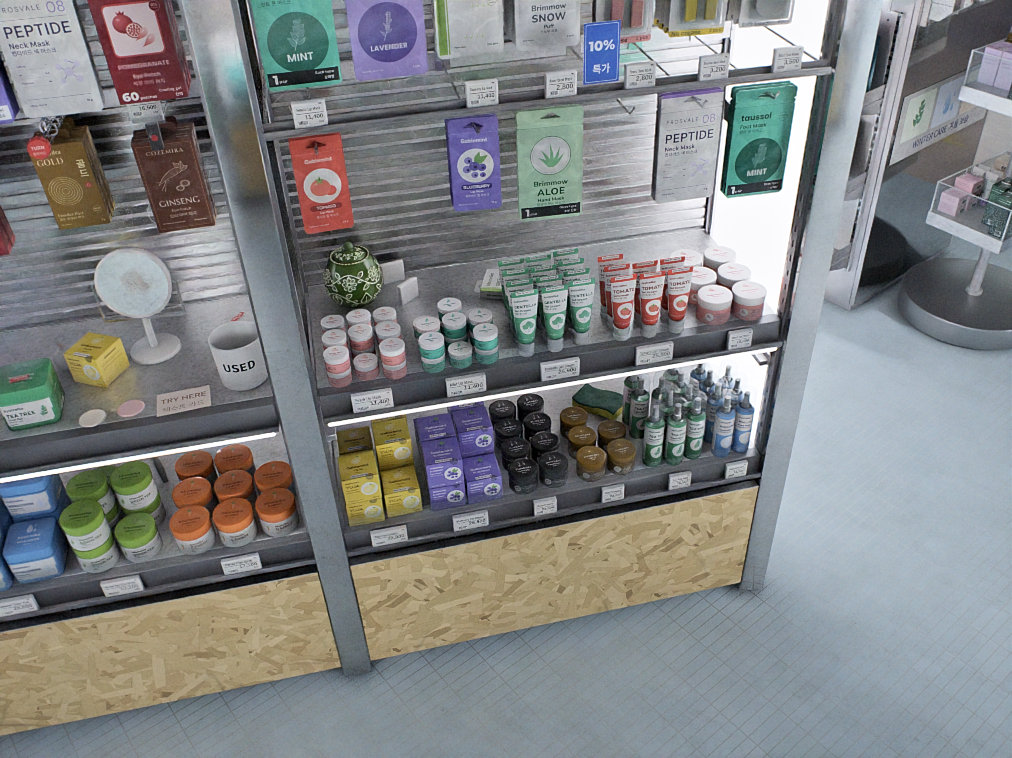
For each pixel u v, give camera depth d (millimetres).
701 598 2149
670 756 1836
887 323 3015
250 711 1950
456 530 1807
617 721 1903
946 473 2448
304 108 1247
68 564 1719
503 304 1762
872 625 2069
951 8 2412
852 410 2670
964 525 2298
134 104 1303
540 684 1980
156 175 1445
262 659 1901
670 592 2081
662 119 1457
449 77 1550
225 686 1927
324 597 1844
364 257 1738
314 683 2000
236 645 1857
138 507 1739
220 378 1605
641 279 1594
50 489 1704
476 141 1408
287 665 1931
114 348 1596
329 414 1581
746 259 1828
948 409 2657
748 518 1986
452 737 1887
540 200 1496
